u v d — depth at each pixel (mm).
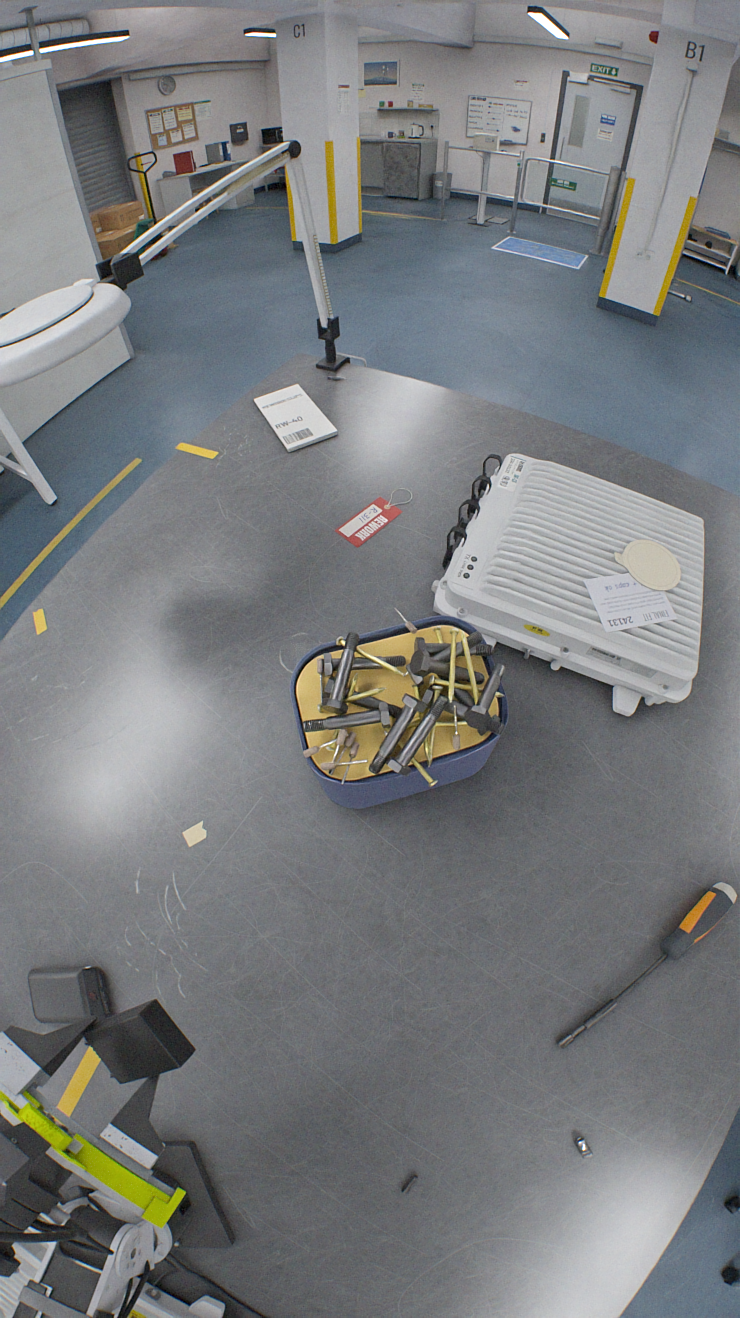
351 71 2595
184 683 571
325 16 2004
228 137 5055
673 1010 355
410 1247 202
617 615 526
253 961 394
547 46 3417
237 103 4753
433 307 3066
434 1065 338
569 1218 216
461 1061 340
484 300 3186
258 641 609
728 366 2909
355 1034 356
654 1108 289
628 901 432
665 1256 403
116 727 531
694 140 1953
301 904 433
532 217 5167
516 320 2996
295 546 700
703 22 1249
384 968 398
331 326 900
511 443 850
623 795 503
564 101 3981
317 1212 227
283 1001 372
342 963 399
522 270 3685
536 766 525
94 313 376
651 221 2551
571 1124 290
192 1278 145
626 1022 354
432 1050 347
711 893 411
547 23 2451
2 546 1776
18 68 971
